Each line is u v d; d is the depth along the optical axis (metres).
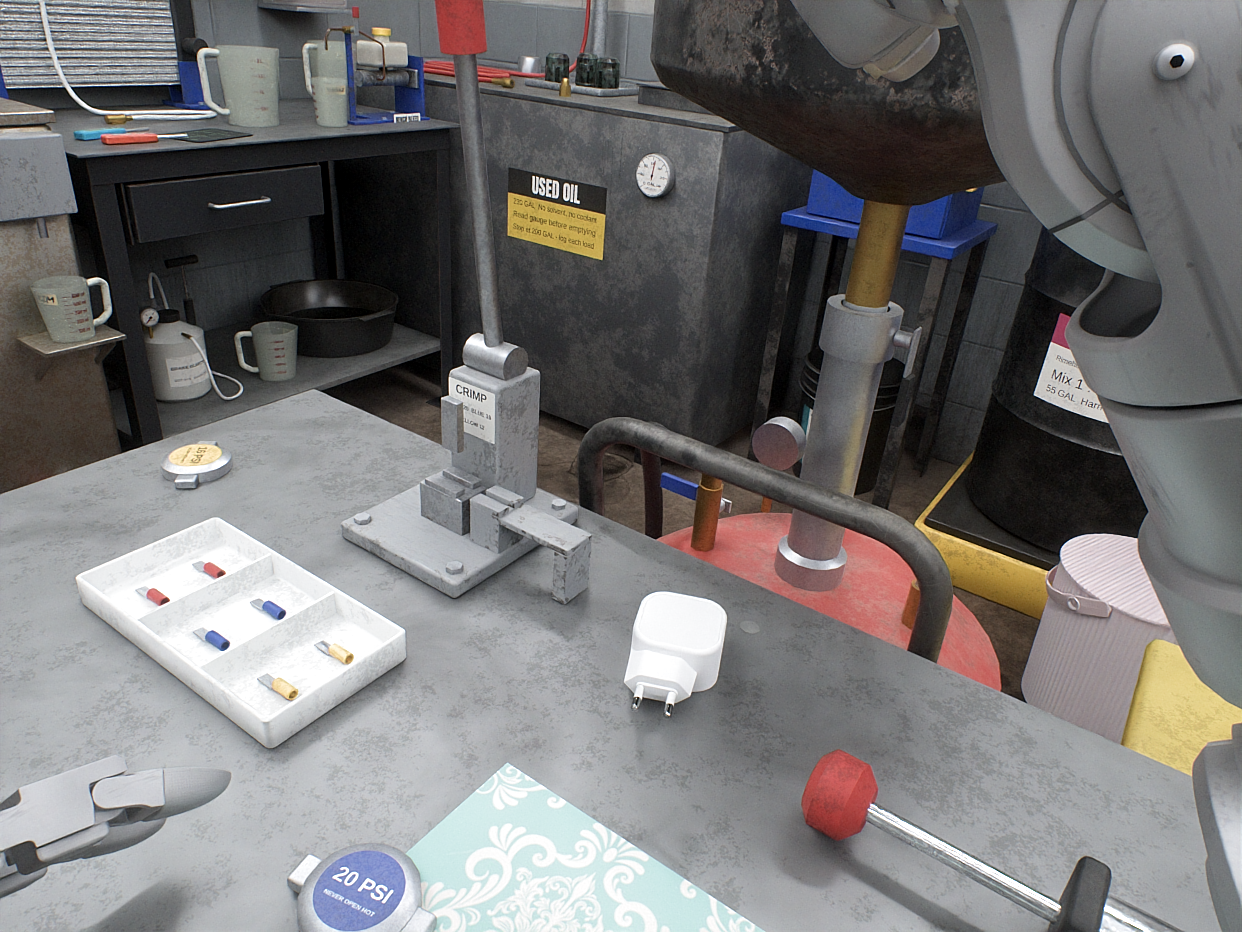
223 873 0.405
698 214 2.244
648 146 2.260
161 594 0.563
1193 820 0.475
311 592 0.581
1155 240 0.105
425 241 2.863
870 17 0.181
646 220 2.342
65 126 2.029
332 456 0.765
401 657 0.537
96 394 1.933
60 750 0.461
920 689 0.553
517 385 0.633
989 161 0.547
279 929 0.383
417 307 2.999
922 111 0.489
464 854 0.422
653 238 2.349
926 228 2.143
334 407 0.853
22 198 1.647
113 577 0.576
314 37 2.812
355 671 0.506
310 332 2.606
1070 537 2.059
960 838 0.453
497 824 0.438
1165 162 0.100
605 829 0.440
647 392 2.544
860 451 0.783
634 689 0.517
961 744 0.513
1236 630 0.123
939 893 0.424
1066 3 0.103
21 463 1.851
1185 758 0.780
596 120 2.324
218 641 0.529
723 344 2.493
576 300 2.579
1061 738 0.524
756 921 0.403
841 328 0.724
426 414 2.877
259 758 0.466
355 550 0.642
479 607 0.593
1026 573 2.090
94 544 0.625
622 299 2.480
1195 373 0.110
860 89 0.492
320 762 0.466
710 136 2.150
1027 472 2.088
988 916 0.414
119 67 2.266
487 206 0.573
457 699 0.515
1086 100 0.106
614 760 0.483
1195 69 0.095
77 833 0.310
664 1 0.594
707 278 2.299
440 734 0.490
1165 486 0.126
